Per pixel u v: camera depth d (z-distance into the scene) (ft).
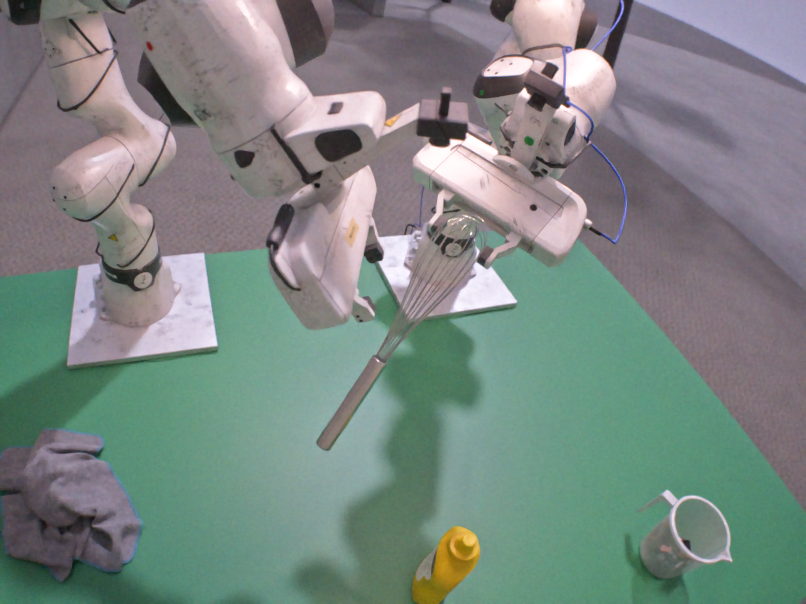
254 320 3.418
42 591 1.841
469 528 2.551
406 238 4.378
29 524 2.033
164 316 3.220
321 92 13.703
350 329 3.520
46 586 1.864
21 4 1.601
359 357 3.343
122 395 2.761
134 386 2.826
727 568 2.489
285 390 3.035
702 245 11.179
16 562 1.899
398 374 3.292
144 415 2.698
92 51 2.074
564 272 4.529
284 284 1.142
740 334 8.697
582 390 3.456
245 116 1.070
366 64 16.493
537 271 4.457
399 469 2.765
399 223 9.261
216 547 2.233
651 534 2.450
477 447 2.962
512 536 2.546
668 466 3.045
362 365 3.296
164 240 7.755
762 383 7.711
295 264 1.145
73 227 7.592
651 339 4.030
